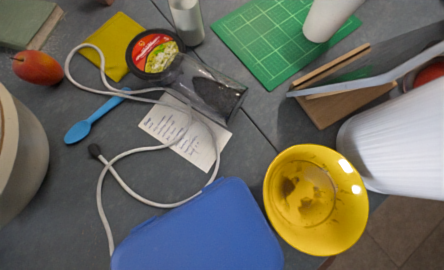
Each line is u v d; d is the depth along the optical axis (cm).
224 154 31.0
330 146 31.3
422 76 30.6
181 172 30.2
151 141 31.7
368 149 23.8
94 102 33.9
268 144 31.5
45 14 37.0
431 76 29.3
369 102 33.6
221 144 31.5
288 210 27.3
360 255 105.8
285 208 27.3
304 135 31.9
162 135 32.0
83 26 39.0
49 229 27.9
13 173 19.7
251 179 29.8
